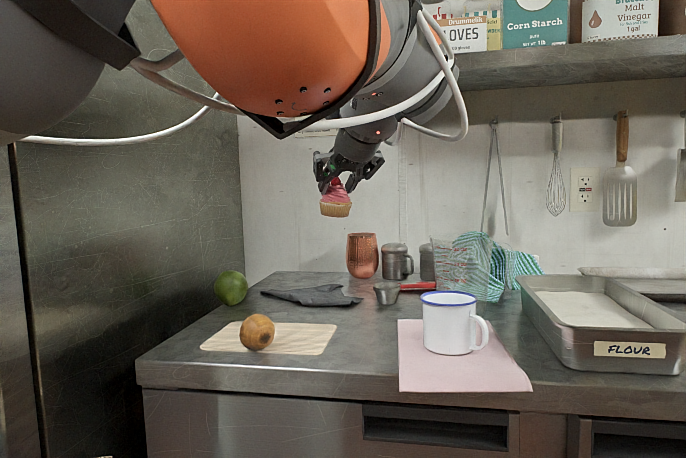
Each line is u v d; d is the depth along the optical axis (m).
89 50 0.274
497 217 1.195
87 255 0.699
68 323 0.661
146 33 0.853
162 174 0.900
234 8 0.213
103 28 0.266
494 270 1.044
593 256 1.160
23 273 0.597
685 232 1.112
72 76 0.275
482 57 0.908
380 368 0.618
